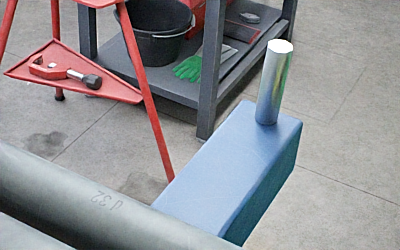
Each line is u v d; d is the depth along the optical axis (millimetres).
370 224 2685
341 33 3844
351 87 3427
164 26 3218
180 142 3004
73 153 2901
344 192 2820
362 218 2708
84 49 3057
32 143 2934
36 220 291
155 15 3201
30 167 299
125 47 3191
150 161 2892
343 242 2601
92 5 2182
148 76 3016
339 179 2881
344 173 2913
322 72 3517
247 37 3309
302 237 2608
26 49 3507
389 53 3708
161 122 3106
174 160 2907
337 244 2591
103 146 2949
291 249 2556
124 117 3117
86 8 2914
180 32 2981
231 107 3230
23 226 267
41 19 3751
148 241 273
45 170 298
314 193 2803
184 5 3110
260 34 3364
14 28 3659
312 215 2703
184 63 3093
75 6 3888
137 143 2979
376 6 4126
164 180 2806
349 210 2739
